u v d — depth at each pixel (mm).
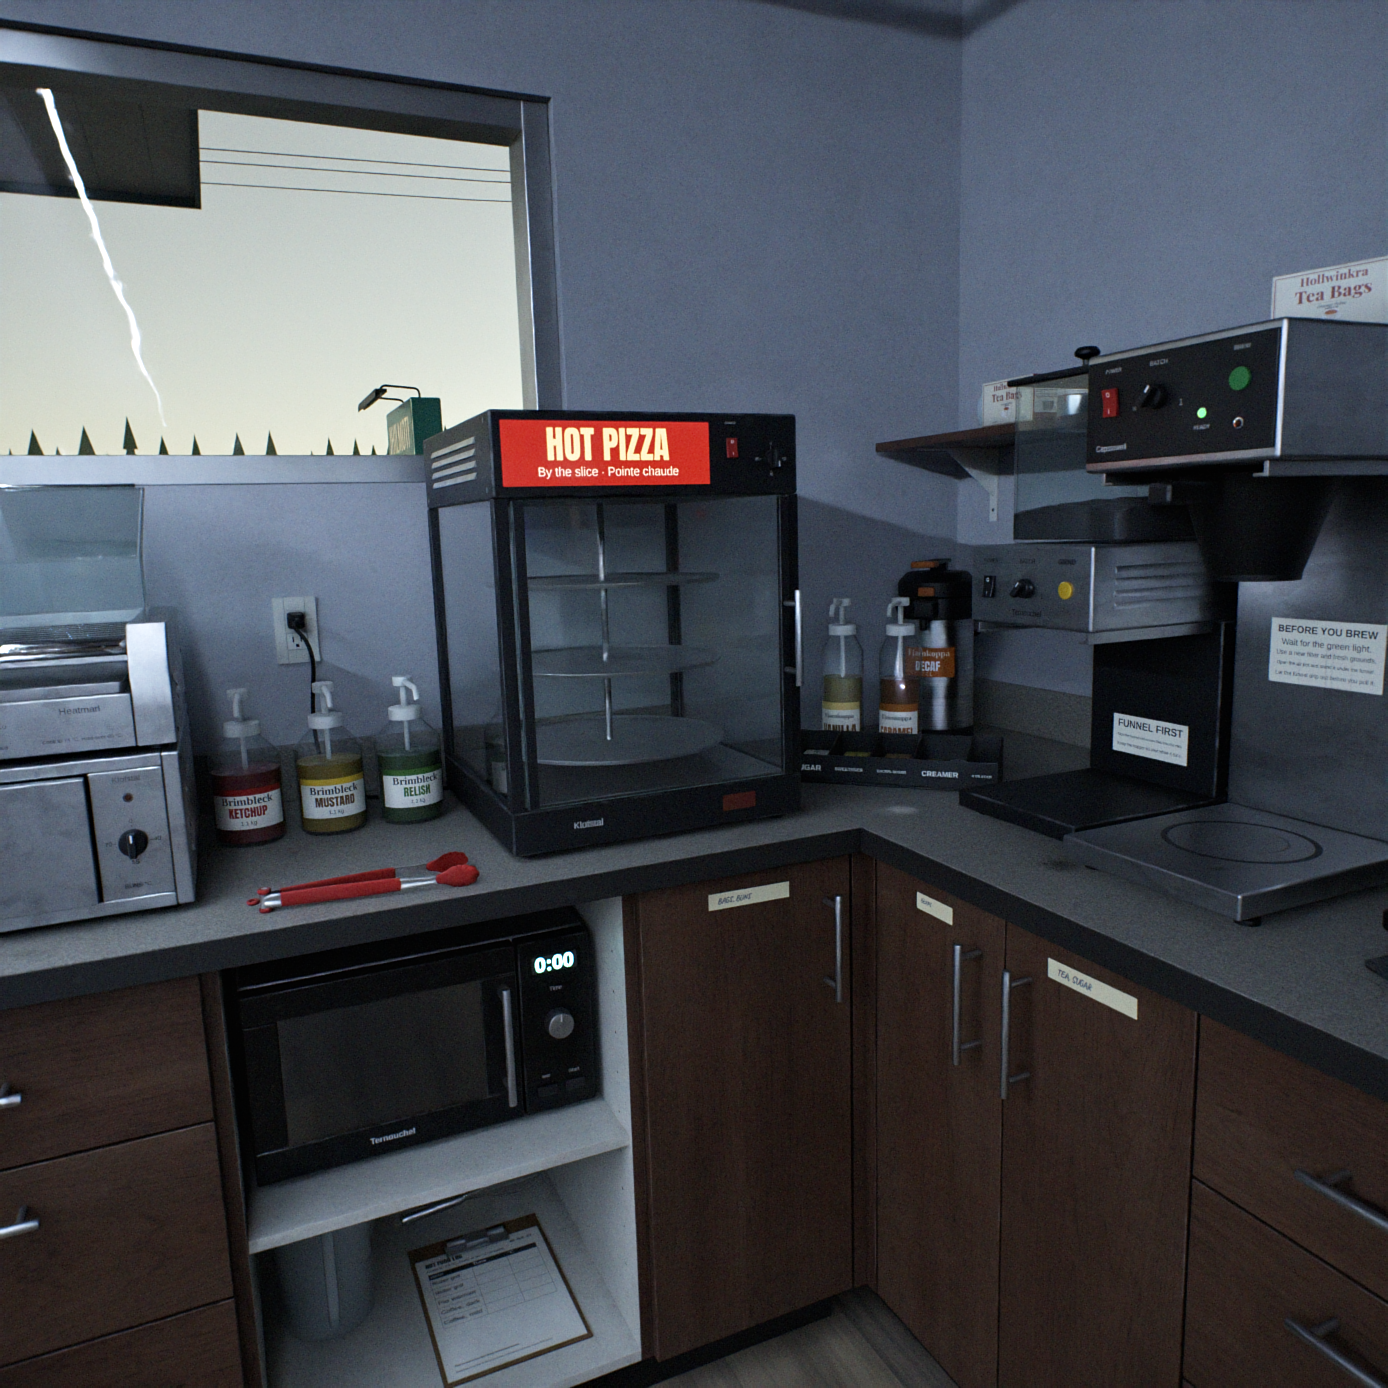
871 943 1617
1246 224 1654
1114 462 1240
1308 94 1545
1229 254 1686
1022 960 1302
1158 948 1094
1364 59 1468
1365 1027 915
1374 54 1456
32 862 1199
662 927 1476
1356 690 1286
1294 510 1161
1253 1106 1016
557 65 1865
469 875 1352
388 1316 1663
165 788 1264
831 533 2229
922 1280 1575
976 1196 1433
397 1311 1673
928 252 2236
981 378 2245
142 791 1253
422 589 1888
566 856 1467
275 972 1444
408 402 8667
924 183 2210
